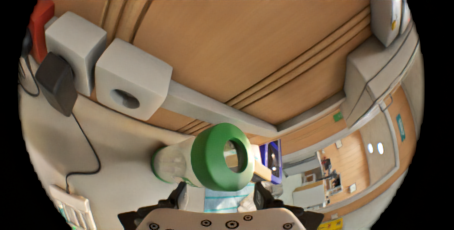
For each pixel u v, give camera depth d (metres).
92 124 0.161
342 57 0.149
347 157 2.376
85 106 0.161
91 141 0.143
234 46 0.132
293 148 1.377
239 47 0.134
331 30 0.111
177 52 0.131
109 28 0.088
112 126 0.198
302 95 0.233
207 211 0.230
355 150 2.228
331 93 0.248
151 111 0.138
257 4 0.095
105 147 0.163
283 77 0.182
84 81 0.082
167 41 0.118
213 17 0.104
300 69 0.169
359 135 2.318
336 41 0.125
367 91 0.107
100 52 0.095
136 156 0.207
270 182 0.682
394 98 0.407
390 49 0.058
